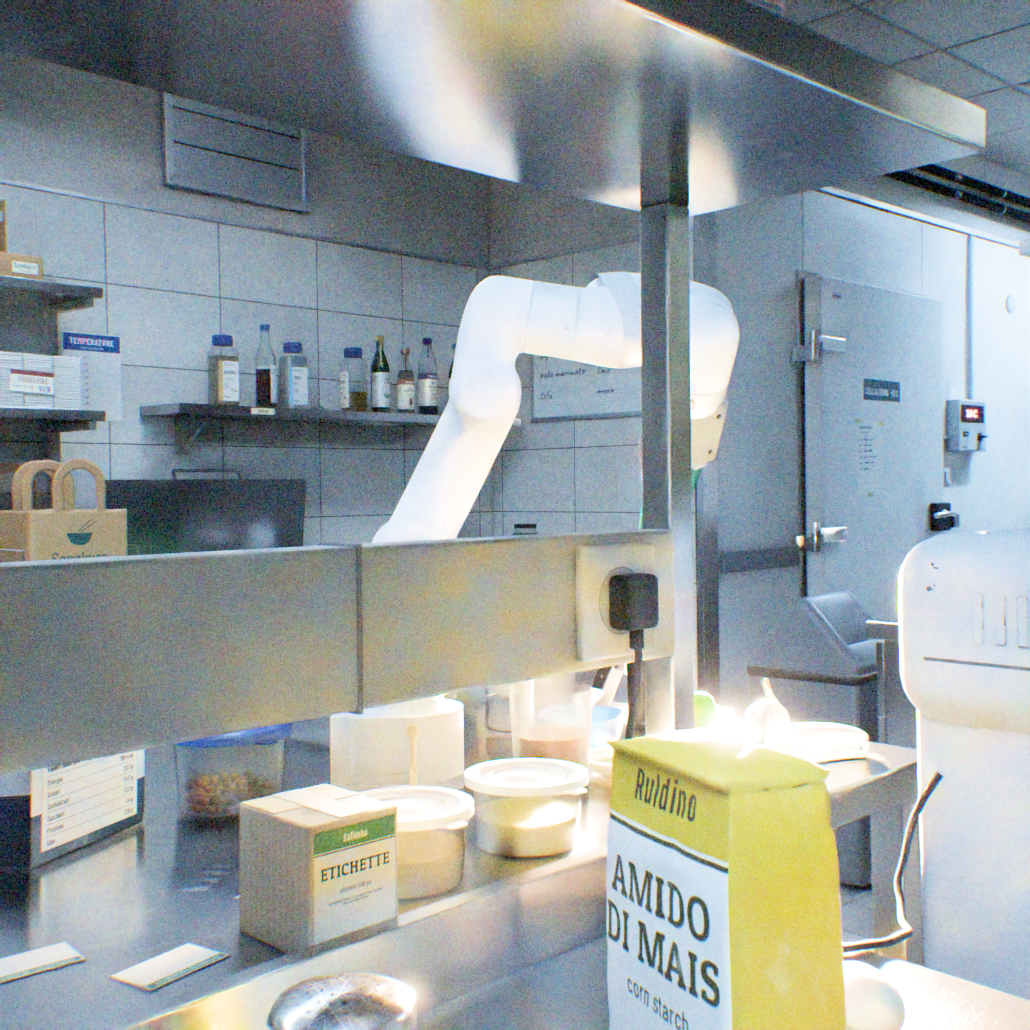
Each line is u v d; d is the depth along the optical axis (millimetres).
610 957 620
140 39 621
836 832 3679
